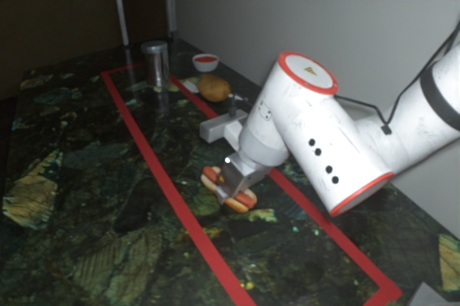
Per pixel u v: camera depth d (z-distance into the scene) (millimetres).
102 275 379
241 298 364
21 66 2210
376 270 390
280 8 637
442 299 331
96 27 2437
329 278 385
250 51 829
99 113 730
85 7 2250
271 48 736
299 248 428
